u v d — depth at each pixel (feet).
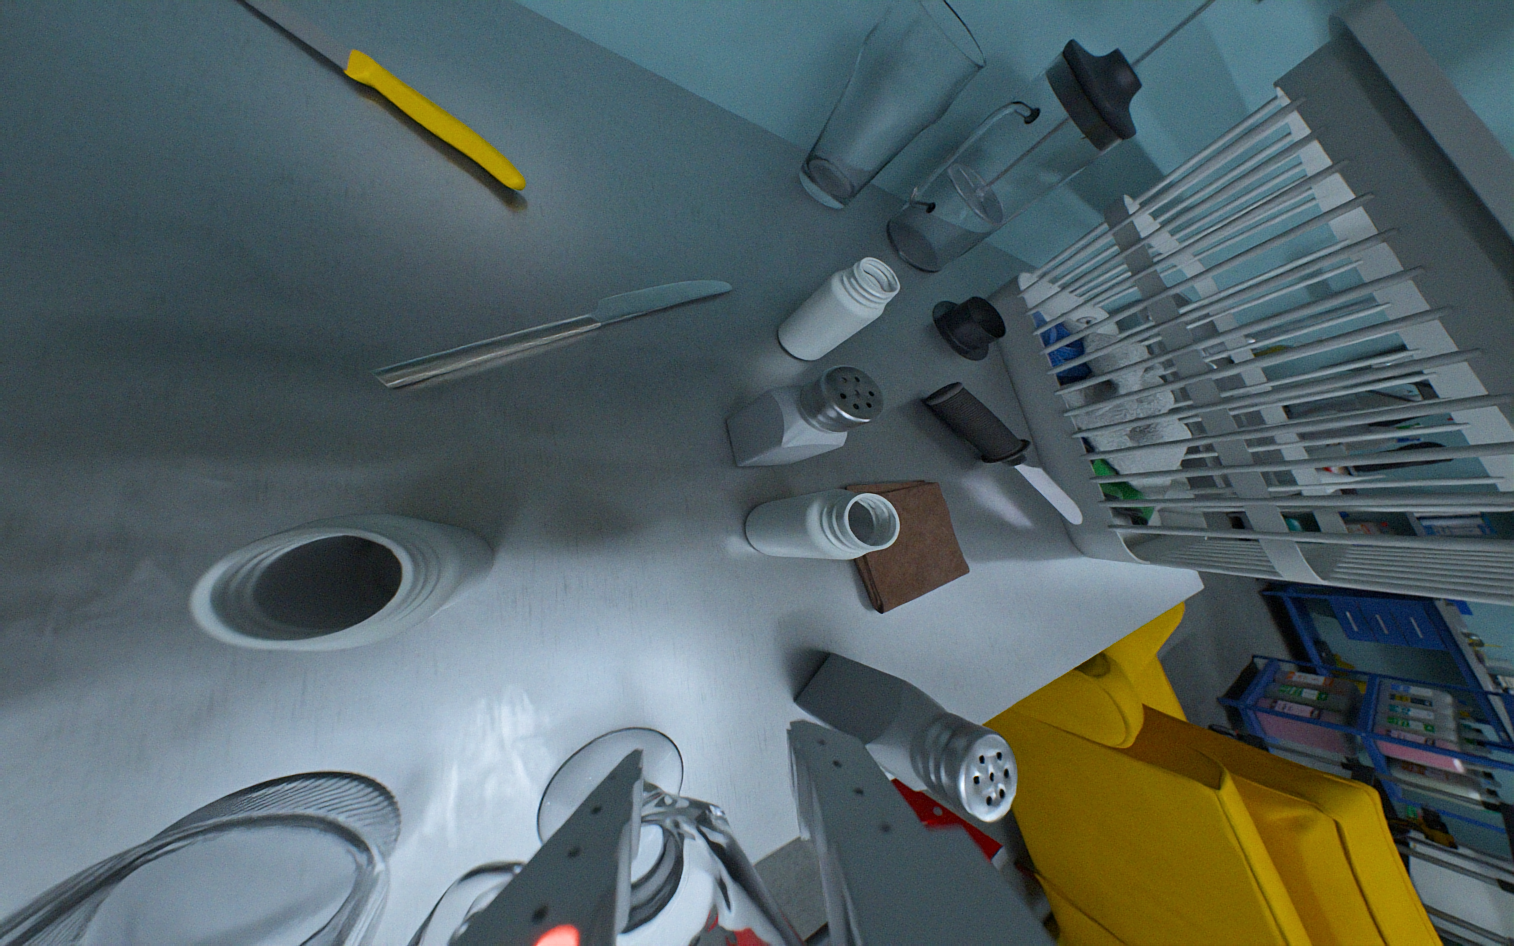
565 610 0.575
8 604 0.362
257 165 0.552
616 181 0.858
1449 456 0.746
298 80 0.609
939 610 0.955
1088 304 1.262
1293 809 2.419
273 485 0.467
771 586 0.751
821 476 0.897
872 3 0.958
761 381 0.893
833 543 0.553
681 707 0.613
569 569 0.593
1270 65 1.198
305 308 0.531
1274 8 1.052
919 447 1.109
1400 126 0.764
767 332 0.948
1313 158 1.195
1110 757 2.943
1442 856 8.732
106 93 0.497
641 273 0.819
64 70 0.485
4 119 0.449
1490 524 9.630
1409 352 1.329
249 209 0.533
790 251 1.085
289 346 0.512
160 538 0.415
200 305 0.482
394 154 0.647
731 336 0.888
